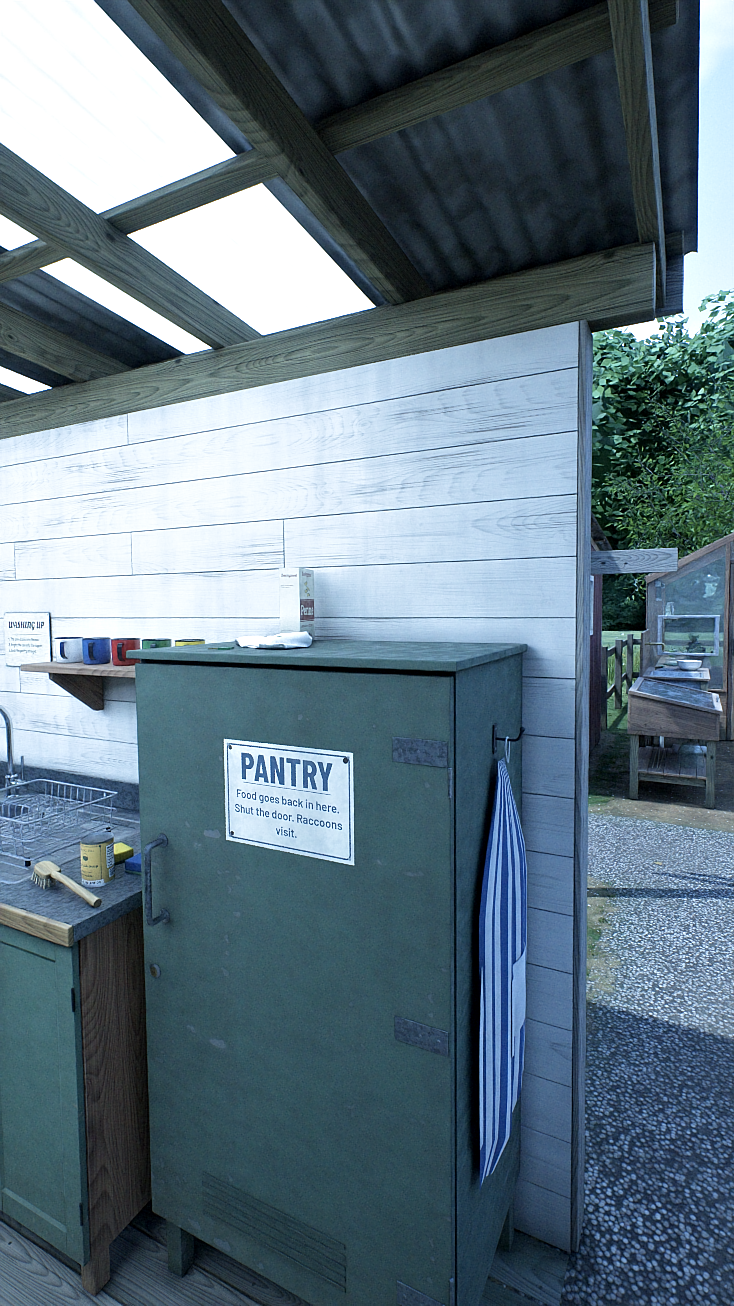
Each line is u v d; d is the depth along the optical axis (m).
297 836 1.228
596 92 1.185
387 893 1.145
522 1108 1.576
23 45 1.099
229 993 1.331
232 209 1.519
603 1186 1.721
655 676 6.139
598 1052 2.234
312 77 1.165
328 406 1.714
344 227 1.336
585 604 1.464
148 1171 1.579
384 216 1.516
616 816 4.700
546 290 1.455
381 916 1.154
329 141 1.258
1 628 2.415
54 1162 1.452
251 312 1.996
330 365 1.721
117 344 2.212
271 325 2.081
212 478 1.911
